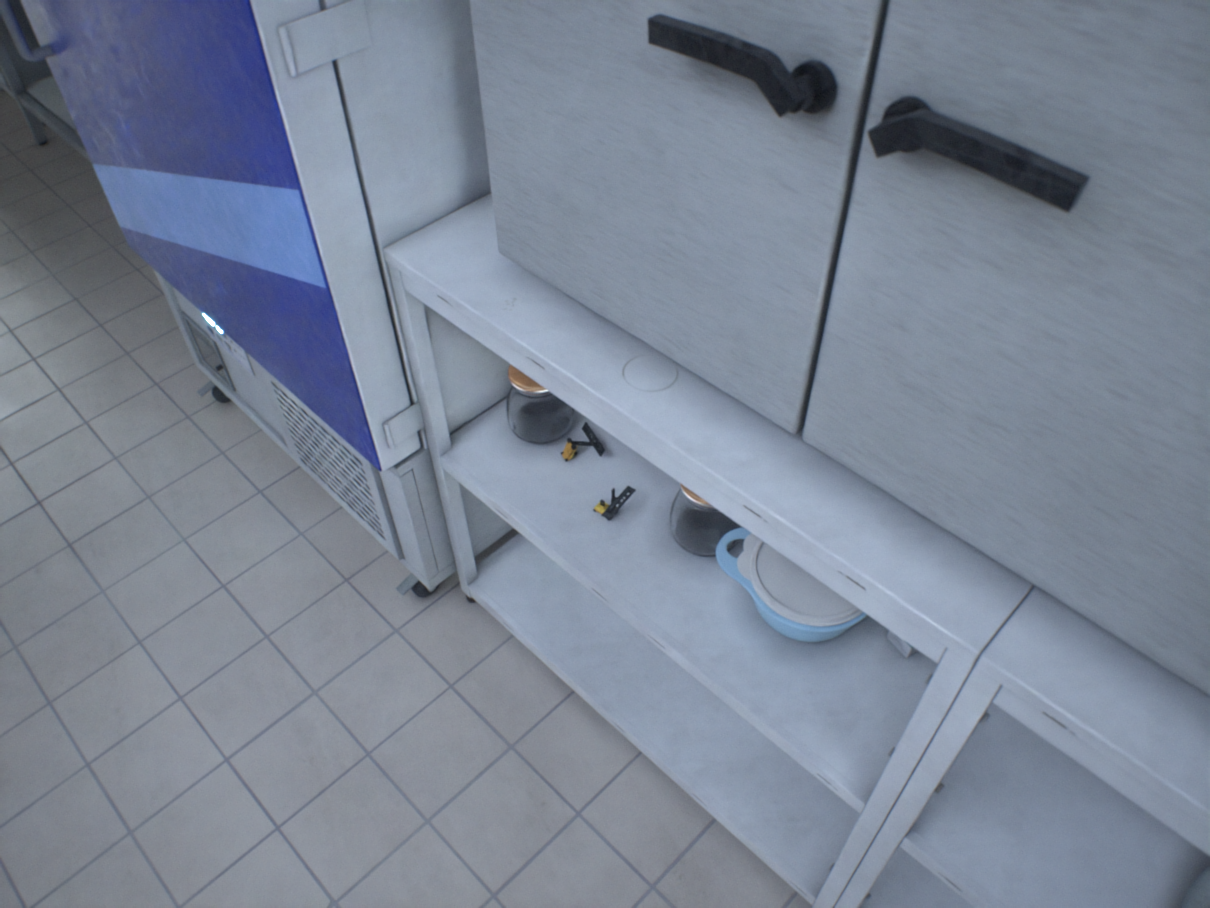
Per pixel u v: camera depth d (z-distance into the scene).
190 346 2.326
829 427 0.971
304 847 1.645
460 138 1.336
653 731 1.707
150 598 2.021
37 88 3.314
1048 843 1.157
